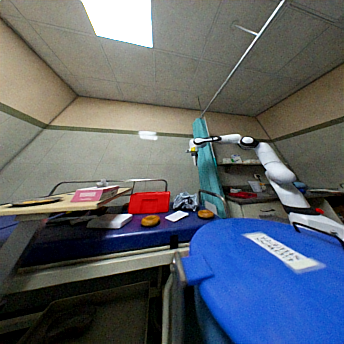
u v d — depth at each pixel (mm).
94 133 1442
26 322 515
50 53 1192
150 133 1629
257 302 149
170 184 1236
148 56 1238
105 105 1809
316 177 1459
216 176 1087
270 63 1338
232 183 1394
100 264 375
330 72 1440
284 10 905
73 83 1576
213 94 1835
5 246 305
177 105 2105
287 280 174
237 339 121
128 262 390
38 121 1273
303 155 1616
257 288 165
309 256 224
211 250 252
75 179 1084
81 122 1513
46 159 1142
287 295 154
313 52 1224
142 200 723
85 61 1280
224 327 132
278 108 2051
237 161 1468
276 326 125
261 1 858
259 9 899
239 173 1508
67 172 1108
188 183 1283
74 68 1360
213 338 150
